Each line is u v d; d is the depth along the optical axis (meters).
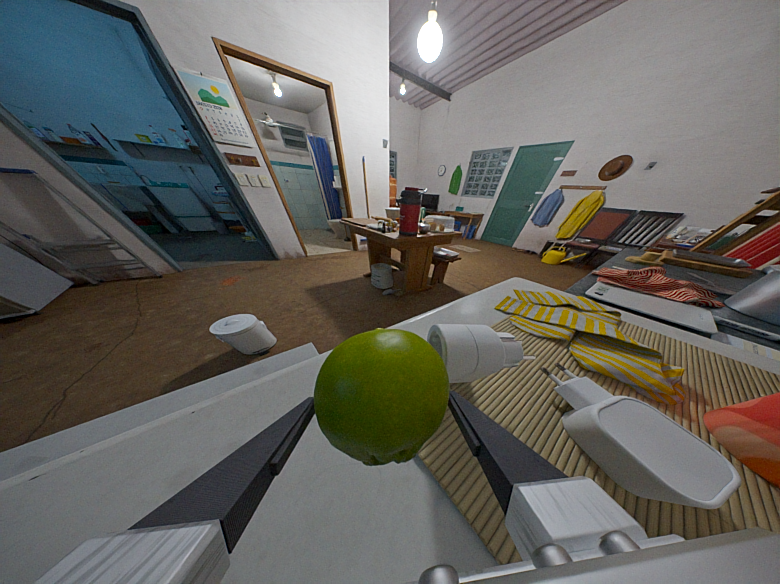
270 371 0.174
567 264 3.234
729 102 1.859
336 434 0.056
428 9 2.097
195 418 0.123
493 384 0.158
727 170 2.025
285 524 0.087
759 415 0.117
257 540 0.083
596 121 2.497
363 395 0.057
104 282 1.702
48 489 0.092
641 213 2.555
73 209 1.393
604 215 2.808
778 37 1.601
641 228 2.655
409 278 1.696
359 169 2.297
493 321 0.244
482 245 4.101
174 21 1.159
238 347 1.024
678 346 0.220
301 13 1.381
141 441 0.111
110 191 2.611
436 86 3.329
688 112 2.029
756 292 0.426
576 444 0.122
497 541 0.085
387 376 0.060
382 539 0.085
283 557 0.079
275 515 0.089
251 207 1.962
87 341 1.108
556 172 3.020
